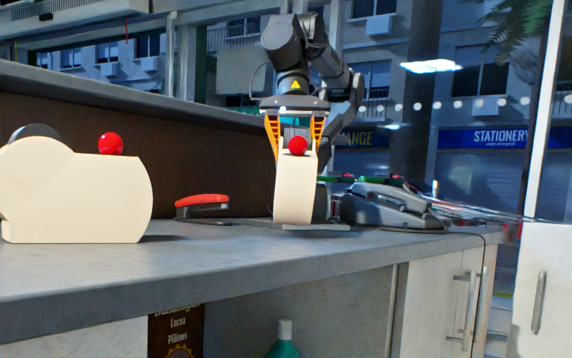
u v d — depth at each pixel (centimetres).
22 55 554.4
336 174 317.6
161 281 46.6
